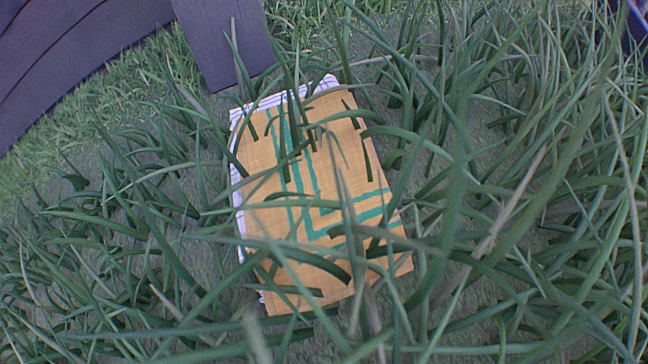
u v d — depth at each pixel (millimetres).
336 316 261
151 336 128
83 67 464
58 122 455
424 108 309
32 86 403
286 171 278
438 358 233
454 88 250
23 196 386
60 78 443
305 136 316
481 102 354
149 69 466
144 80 452
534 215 115
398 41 378
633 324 90
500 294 248
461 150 69
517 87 364
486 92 361
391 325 177
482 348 168
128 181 341
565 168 86
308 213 277
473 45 248
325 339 253
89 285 291
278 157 297
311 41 433
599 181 159
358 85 300
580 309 118
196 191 334
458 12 452
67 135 423
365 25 441
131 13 442
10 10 247
